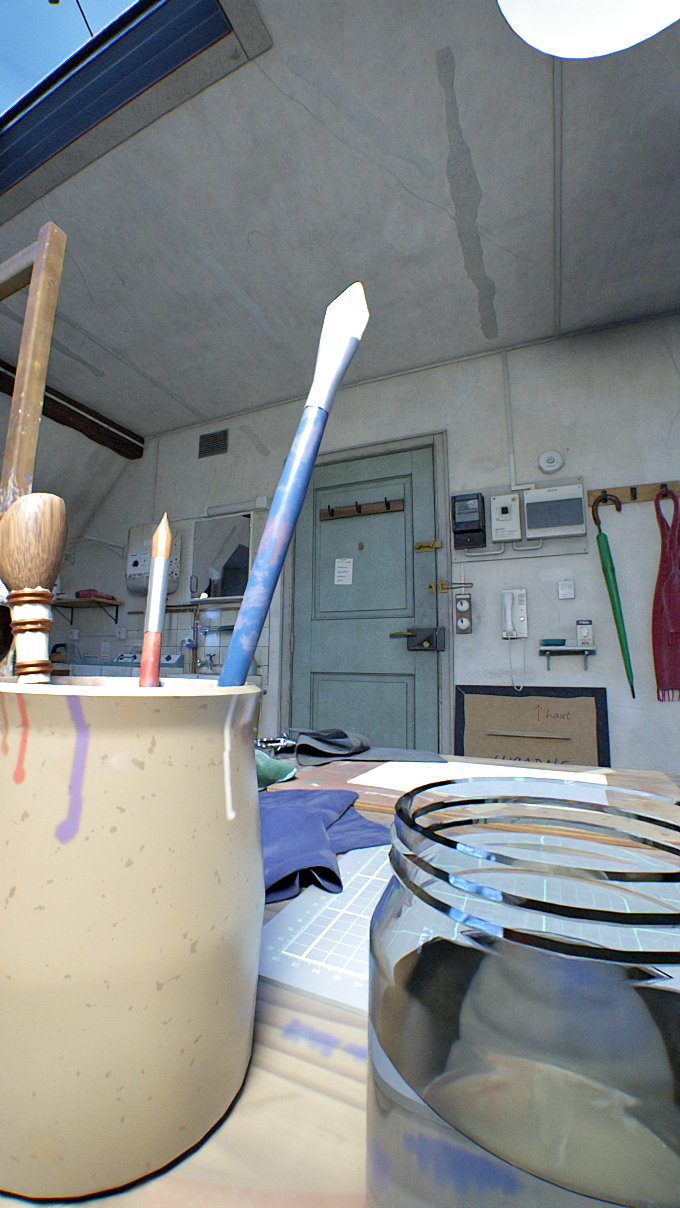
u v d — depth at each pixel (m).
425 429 2.528
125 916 0.115
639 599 1.993
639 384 2.092
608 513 2.089
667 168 1.441
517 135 1.376
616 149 1.396
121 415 3.149
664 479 2.004
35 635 0.169
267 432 2.988
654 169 1.448
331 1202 0.110
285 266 1.921
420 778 0.552
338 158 1.472
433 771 0.590
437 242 1.782
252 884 0.146
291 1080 0.148
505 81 1.236
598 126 1.334
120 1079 0.110
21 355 0.671
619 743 1.956
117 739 0.124
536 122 1.336
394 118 1.346
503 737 2.126
